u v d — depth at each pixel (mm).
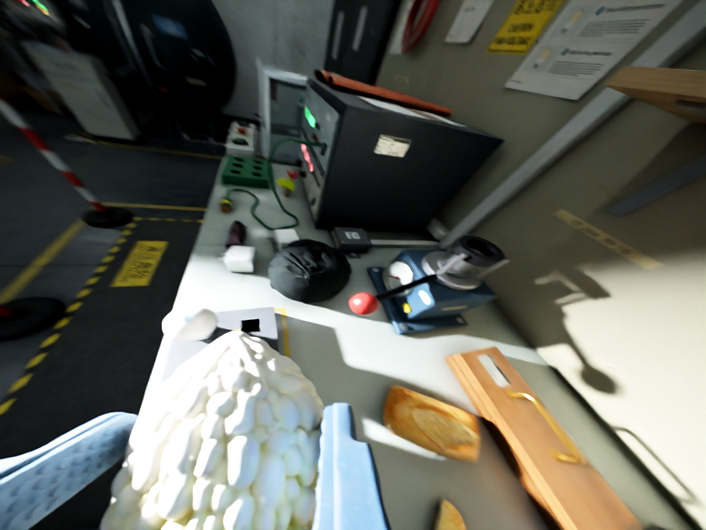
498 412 318
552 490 263
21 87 2435
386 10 1552
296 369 110
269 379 87
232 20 2667
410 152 458
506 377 361
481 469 298
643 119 325
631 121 336
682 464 305
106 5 1625
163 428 69
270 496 60
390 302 469
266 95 712
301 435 76
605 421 375
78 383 817
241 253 443
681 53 288
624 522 255
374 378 357
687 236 295
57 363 848
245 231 543
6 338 862
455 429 295
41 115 2376
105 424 75
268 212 646
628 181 341
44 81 2477
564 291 421
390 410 308
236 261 426
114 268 1199
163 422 72
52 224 1336
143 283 1169
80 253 1229
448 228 687
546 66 432
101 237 1340
